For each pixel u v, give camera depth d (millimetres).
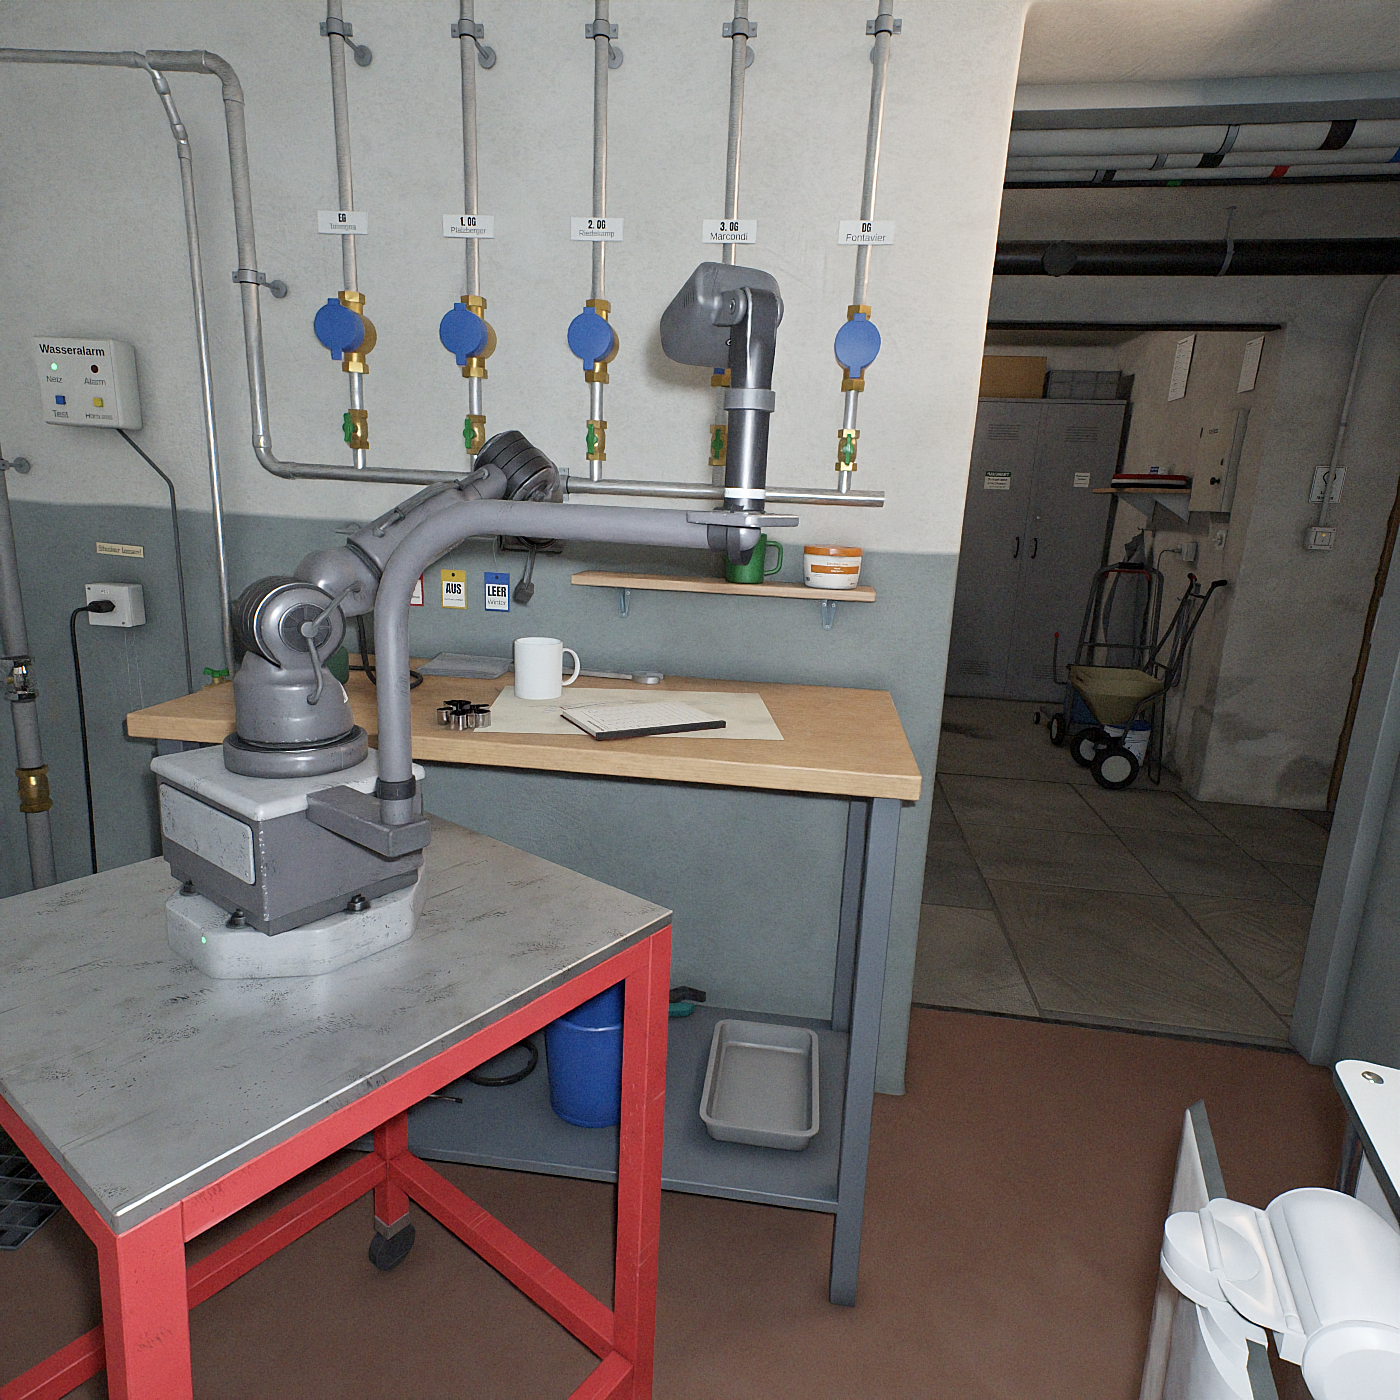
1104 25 1550
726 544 612
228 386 1778
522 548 1409
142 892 990
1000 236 3349
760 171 1573
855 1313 1415
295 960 833
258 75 1646
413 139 1636
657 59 1556
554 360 1686
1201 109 1755
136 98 1683
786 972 1899
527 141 1611
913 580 1691
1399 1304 421
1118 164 2198
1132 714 4007
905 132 1534
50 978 823
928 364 1606
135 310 1767
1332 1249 449
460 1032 773
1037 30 1568
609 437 1704
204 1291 1196
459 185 1642
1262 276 3452
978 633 5745
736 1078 1657
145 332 1774
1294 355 3574
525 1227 1542
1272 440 3647
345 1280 1435
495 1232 1273
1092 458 5439
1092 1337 1402
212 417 1756
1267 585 3760
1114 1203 1664
